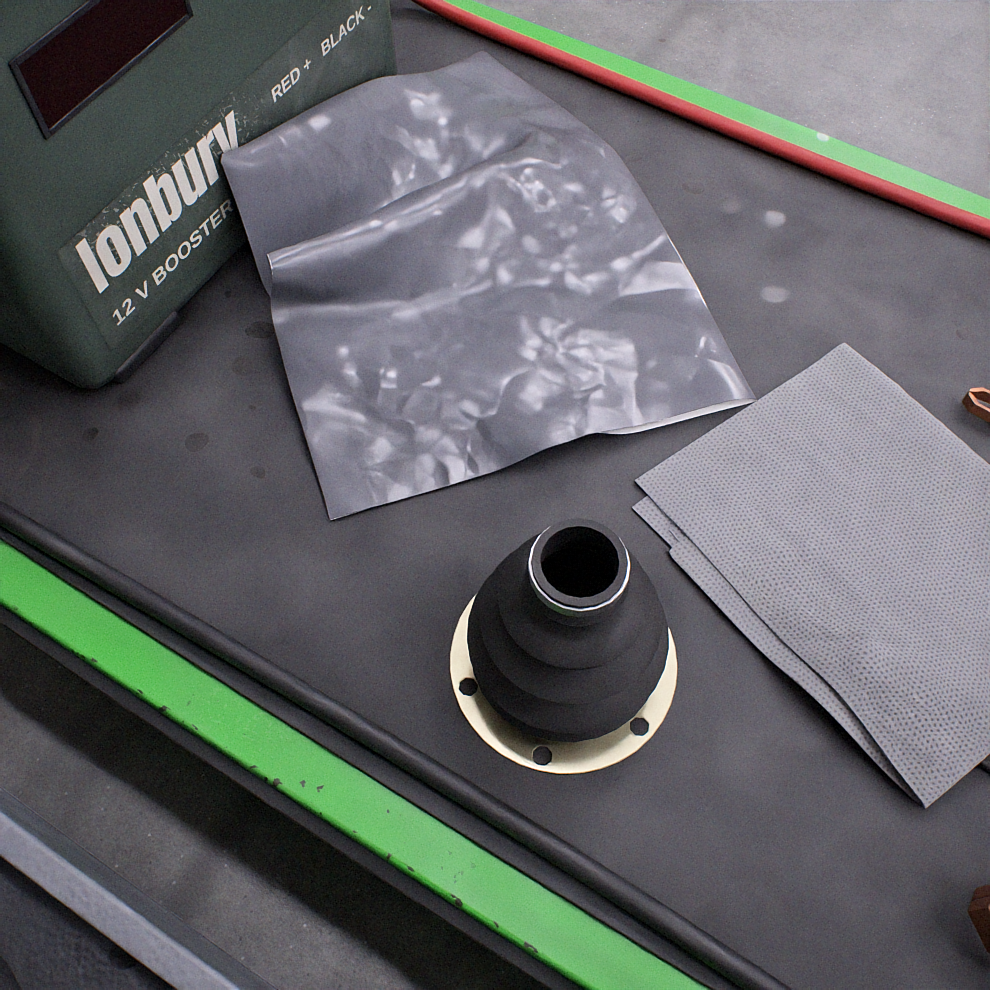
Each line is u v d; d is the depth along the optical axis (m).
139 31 0.402
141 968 0.362
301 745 0.415
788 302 0.527
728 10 0.917
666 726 0.415
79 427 0.489
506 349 0.498
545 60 0.618
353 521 0.463
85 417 0.492
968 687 0.409
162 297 0.496
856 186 0.564
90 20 0.378
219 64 0.453
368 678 0.426
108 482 0.473
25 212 0.395
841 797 0.401
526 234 0.536
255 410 0.493
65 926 0.369
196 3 0.423
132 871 0.547
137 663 0.432
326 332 0.503
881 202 0.563
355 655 0.431
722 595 0.441
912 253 0.544
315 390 0.490
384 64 0.573
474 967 0.523
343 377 0.491
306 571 0.450
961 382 0.501
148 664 0.432
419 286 0.521
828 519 0.458
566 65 0.612
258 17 0.461
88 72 0.389
